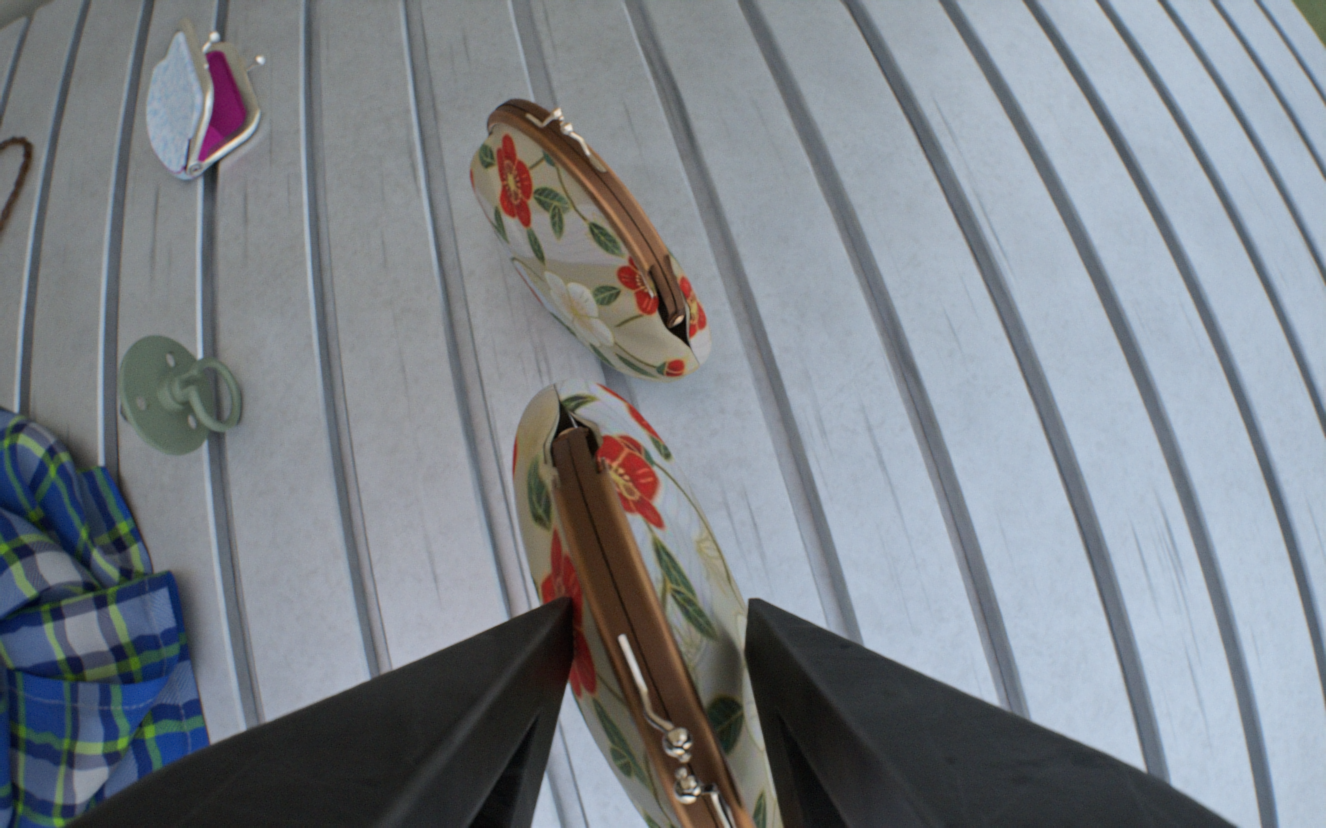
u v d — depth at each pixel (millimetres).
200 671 227
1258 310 276
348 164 286
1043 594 240
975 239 286
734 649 100
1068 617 237
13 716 203
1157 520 248
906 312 270
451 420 255
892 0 318
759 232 278
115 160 290
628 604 84
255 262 272
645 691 79
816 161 302
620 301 193
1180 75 315
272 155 287
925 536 246
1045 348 267
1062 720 227
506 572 252
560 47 304
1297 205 295
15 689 206
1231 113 310
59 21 321
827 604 250
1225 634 242
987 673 232
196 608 233
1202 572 254
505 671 69
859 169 288
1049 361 265
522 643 78
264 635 232
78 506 227
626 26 308
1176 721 226
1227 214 298
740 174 285
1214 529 247
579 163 169
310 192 288
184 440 234
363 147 288
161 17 317
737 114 294
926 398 261
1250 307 276
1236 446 257
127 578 228
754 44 306
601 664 90
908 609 238
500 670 70
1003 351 266
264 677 227
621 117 293
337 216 278
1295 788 215
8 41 320
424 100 310
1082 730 226
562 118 163
